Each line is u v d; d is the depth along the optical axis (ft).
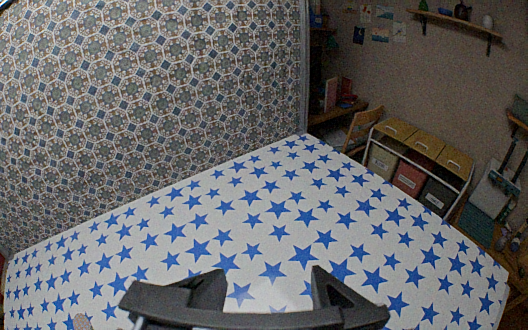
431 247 1.487
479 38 1.921
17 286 0.888
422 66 3.374
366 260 1.547
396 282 1.312
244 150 2.975
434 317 0.938
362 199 2.142
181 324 0.176
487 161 2.602
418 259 1.428
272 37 2.330
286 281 1.490
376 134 5.269
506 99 1.863
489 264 1.061
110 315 1.119
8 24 0.505
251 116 2.759
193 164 2.603
